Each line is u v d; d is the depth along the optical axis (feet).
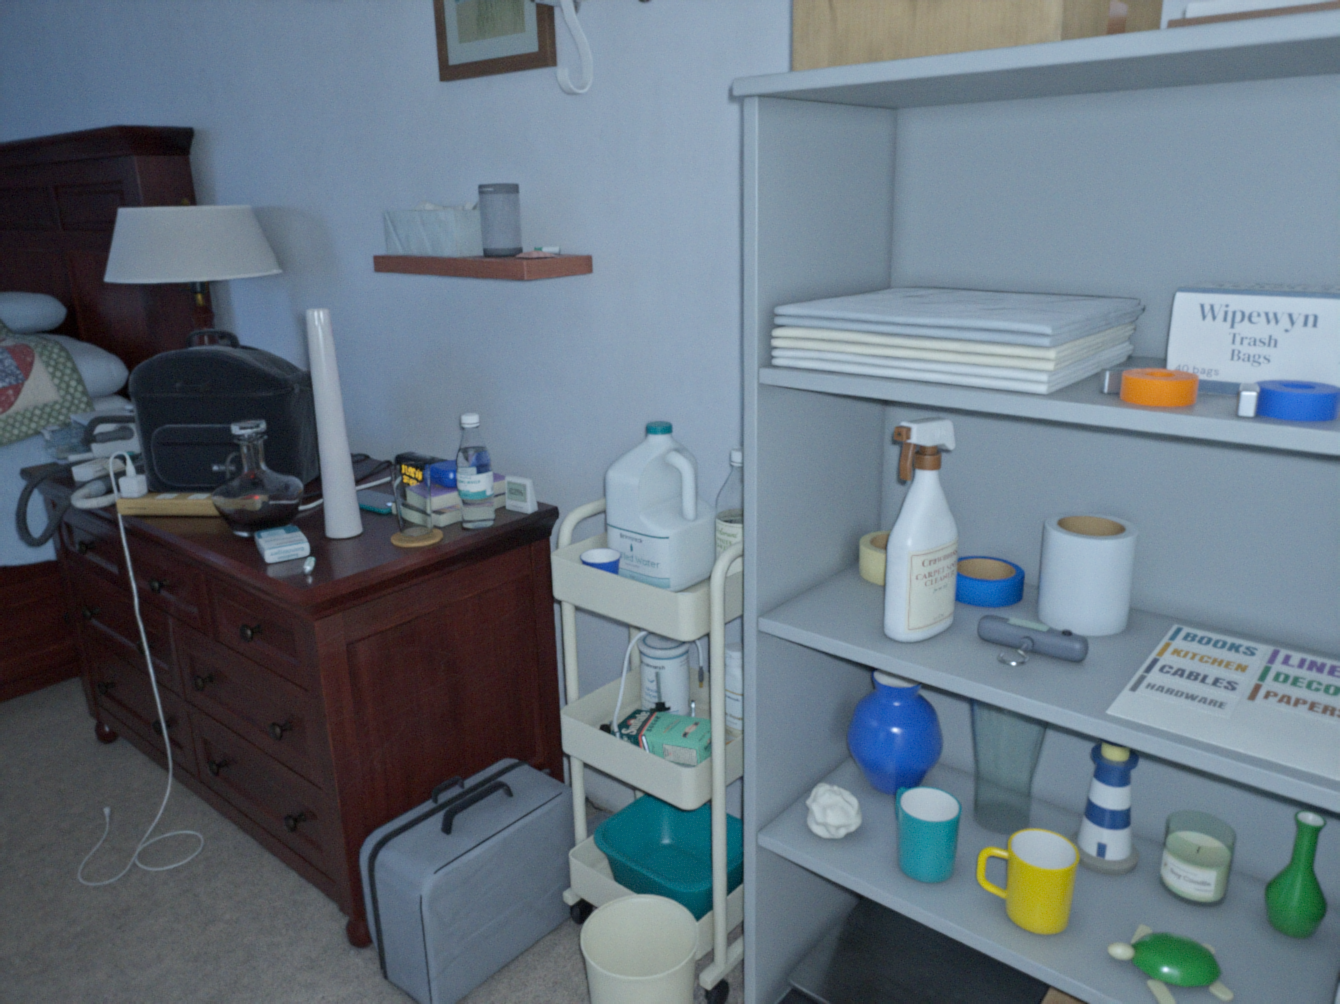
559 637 7.168
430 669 5.945
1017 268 4.326
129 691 7.550
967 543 4.786
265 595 5.496
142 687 7.264
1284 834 4.153
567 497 6.756
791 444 4.309
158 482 6.795
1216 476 4.003
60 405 8.655
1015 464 4.538
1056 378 3.410
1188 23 2.936
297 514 6.298
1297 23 2.586
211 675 6.430
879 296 4.221
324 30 7.303
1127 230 4.005
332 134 7.539
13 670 8.534
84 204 9.512
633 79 5.568
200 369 6.522
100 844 6.941
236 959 5.854
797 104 3.922
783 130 3.881
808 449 4.422
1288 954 3.841
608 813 7.153
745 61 5.078
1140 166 3.920
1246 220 3.731
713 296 5.558
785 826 4.688
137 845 6.921
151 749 7.432
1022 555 4.618
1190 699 3.543
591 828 6.967
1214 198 3.782
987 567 4.619
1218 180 3.759
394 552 5.576
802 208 4.070
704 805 6.055
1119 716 3.454
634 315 5.975
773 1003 5.068
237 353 6.600
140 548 6.651
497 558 6.168
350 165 7.482
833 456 4.599
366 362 7.957
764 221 3.888
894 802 4.851
